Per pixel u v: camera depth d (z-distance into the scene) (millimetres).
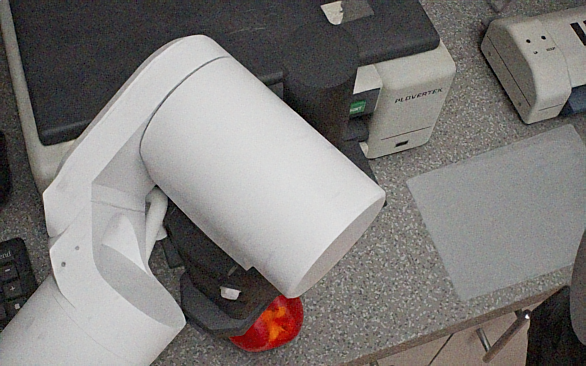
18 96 748
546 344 428
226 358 791
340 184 343
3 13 796
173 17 778
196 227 411
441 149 936
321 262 353
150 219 422
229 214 350
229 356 792
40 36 755
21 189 864
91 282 352
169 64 357
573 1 1080
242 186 343
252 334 745
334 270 848
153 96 355
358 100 792
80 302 352
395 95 805
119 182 381
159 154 361
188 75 357
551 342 420
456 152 935
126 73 740
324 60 360
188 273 502
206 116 350
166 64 357
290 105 388
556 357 411
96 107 719
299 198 338
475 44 1022
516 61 935
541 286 858
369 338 814
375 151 894
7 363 359
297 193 339
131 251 407
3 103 918
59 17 768
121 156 362
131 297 359
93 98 723
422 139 909
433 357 1119
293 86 365
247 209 344
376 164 918
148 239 423
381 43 783
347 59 360
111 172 366
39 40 752
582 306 335
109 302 350
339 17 795
